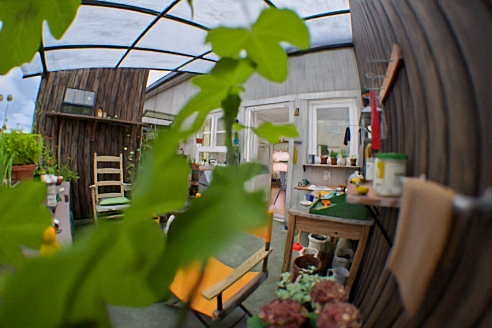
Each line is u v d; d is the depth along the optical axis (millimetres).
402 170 349
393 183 358
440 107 177
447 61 116
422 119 267
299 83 2780
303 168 2732
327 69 2477
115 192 2303
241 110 3479
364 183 638
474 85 70
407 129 377
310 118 2754
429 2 94
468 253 60
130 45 1695
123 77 2288
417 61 234
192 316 839
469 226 79
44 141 1353
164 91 5454
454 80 112
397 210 432
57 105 1465
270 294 1131
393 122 544
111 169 2150
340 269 794
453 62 102
